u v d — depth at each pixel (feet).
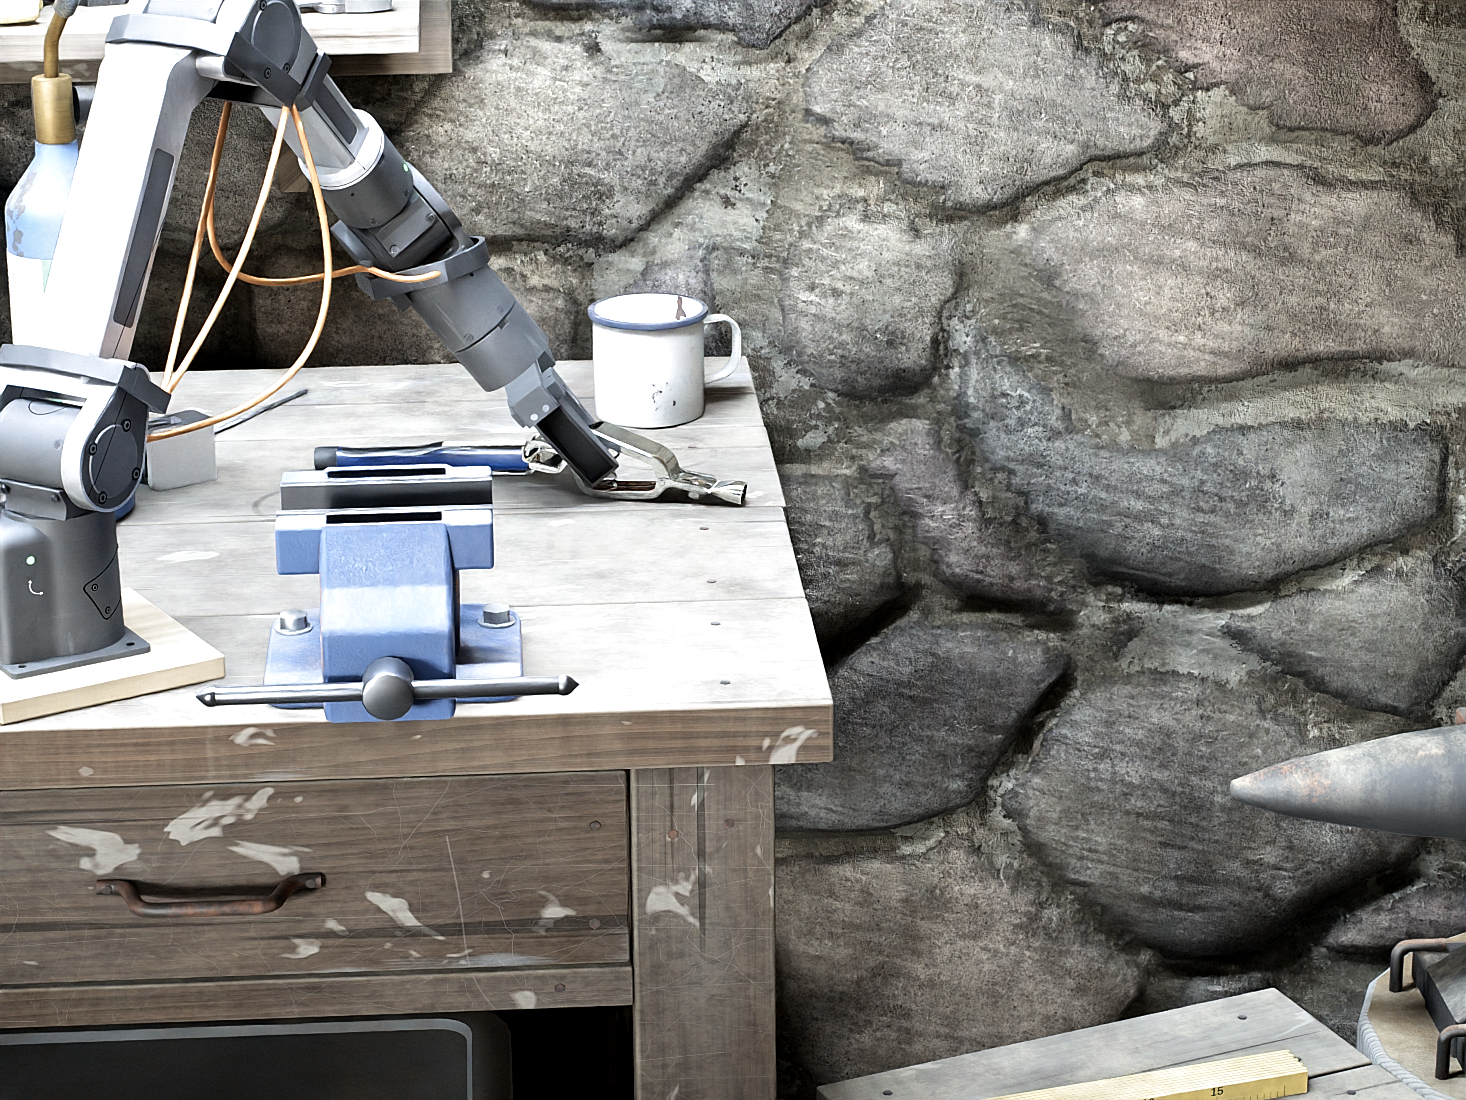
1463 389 9.907
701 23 9.393
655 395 9.009
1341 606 10.022
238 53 7.467
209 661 7.458
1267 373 9.831
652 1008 7.718
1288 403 9.880
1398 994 9.069
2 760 7.266
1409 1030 8.887
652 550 8.200
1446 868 10.367
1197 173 9.631
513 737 7.325
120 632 7.514
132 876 7.540
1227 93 9.573
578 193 9.516
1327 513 9.924
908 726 10.039
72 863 7.521
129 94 7.413
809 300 9.656
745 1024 7.745
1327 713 10.194
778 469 9.856
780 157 9.593
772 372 9.774
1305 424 9.873
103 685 7.347
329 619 7.035
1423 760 8.557
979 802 10.225
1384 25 9.539
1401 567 10.034
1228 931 10.305
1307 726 10.185
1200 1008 8.642
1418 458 9.911
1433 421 9.921
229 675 7.504
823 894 10.193
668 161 9.501
